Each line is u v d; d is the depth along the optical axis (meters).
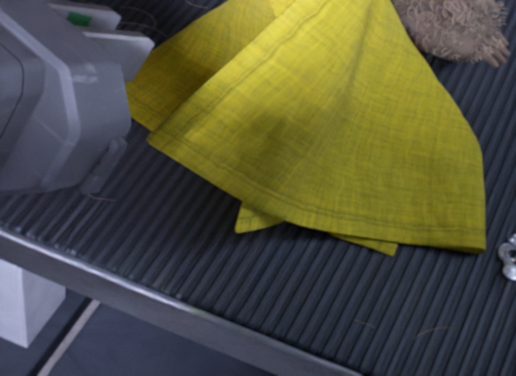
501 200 0.527
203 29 0.550
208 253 0.477
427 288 0.481
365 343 0.454
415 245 0.498
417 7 0.565
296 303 0.465
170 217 0.489
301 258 0.483
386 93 0.503
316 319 0.460
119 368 1.193
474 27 0.564
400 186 0.510
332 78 0.432
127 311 0.481
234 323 0.456
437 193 0.510
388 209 0.504
